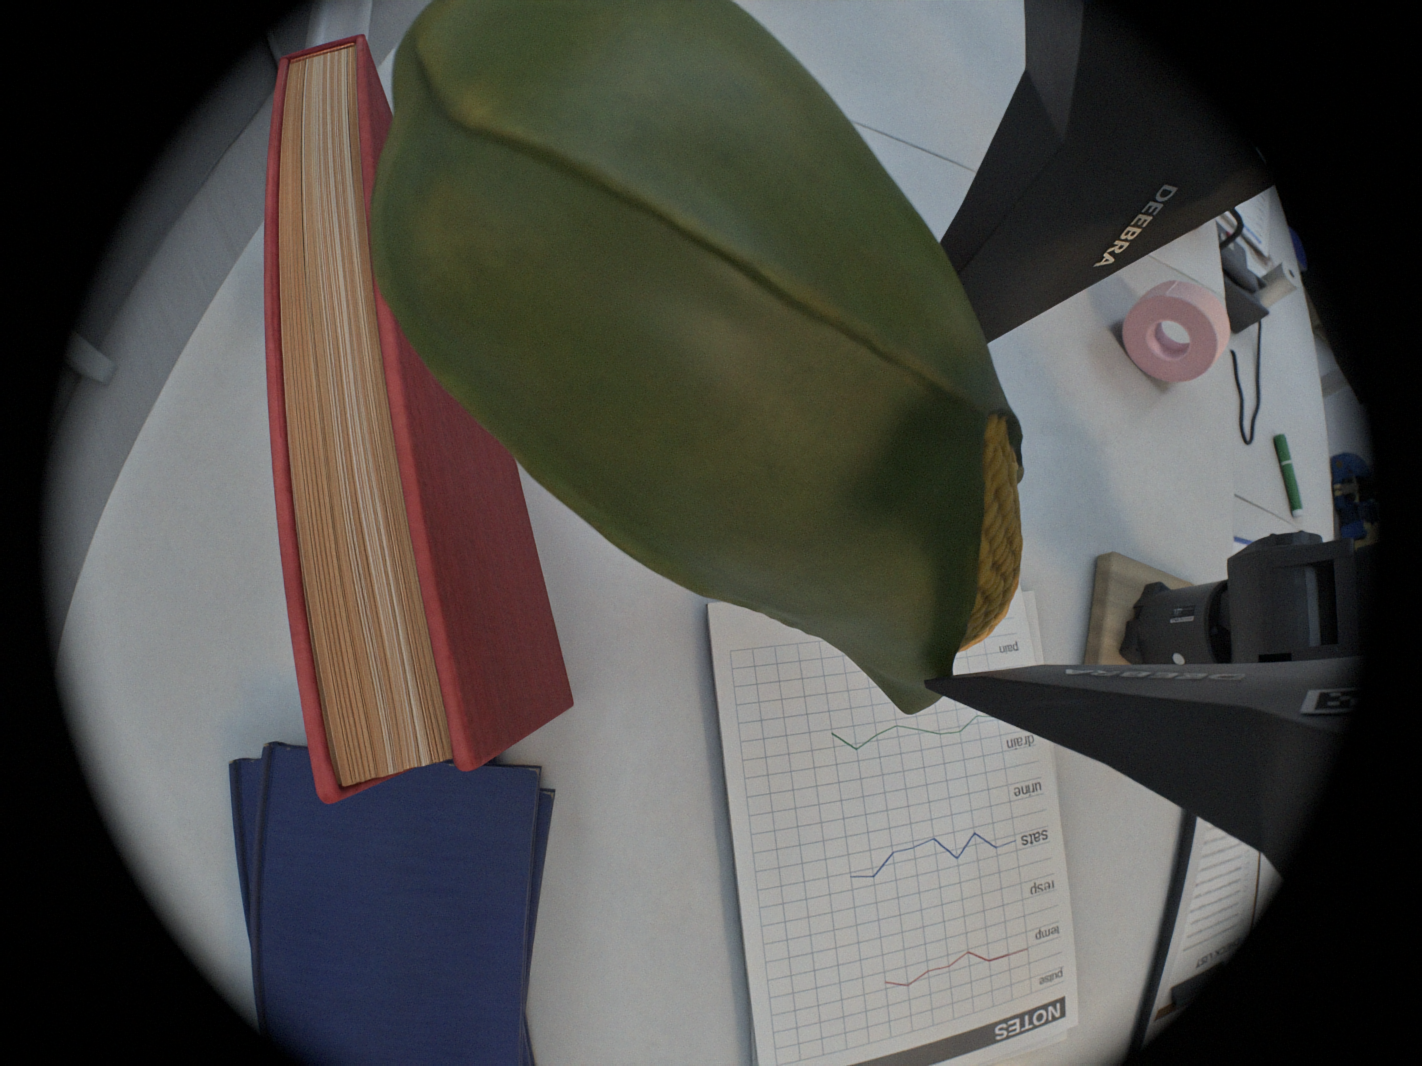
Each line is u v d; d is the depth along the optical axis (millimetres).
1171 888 321
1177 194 83
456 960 237
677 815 295
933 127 435
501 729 126
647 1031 268
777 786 294
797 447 60
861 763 302
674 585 322
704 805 298
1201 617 286
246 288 326
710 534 71
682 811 296
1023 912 295
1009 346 393
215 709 273
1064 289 102
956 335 62
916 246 58
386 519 111
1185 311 353
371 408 115
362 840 243
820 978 274
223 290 324
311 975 225
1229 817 55
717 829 296
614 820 290
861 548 74
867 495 68
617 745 299
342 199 125
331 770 97
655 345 51
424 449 121
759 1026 265
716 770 303
